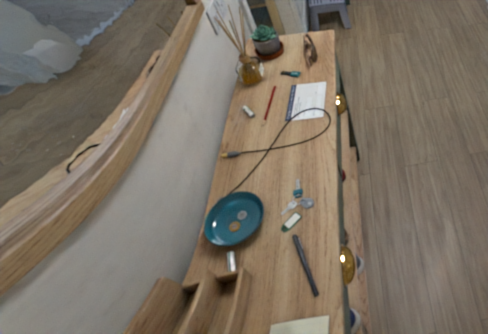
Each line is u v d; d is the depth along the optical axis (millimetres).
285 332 618
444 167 1825
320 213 794
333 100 1052
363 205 1664
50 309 541
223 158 892
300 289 674
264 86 1089
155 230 659
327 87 1092
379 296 1377
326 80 1115
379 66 2402
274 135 952
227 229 749
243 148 917
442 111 2110
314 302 658
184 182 762
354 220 1479
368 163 1833
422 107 2131
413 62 2443
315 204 810
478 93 2232
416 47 2570
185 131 800
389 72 2359
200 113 887
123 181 603
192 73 874
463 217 1632
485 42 2635
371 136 1961
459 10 2958
